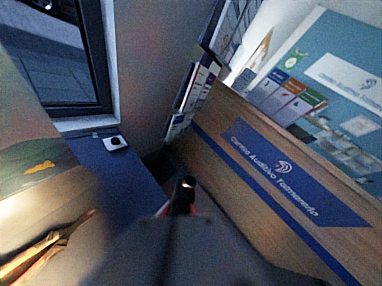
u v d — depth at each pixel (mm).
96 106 481
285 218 691
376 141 1526
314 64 1621
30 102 138
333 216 530
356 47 1377
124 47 325
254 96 620
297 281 1027
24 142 172
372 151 1577
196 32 461
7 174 195
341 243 551
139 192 387
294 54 1721
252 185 759
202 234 64
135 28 310
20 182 231
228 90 591
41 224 242
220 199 1044
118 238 286
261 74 2071
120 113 499
